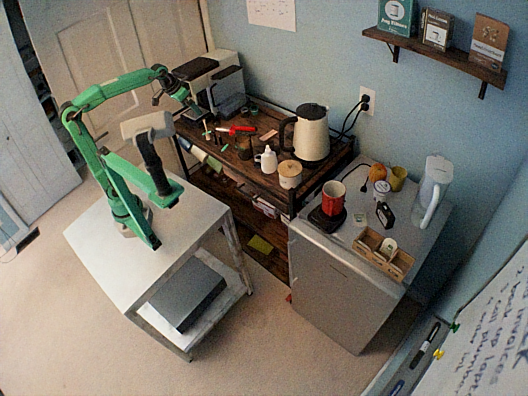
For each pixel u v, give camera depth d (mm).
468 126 868
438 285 1429
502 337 273
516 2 484
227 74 1354
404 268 906
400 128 1103
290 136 1313
